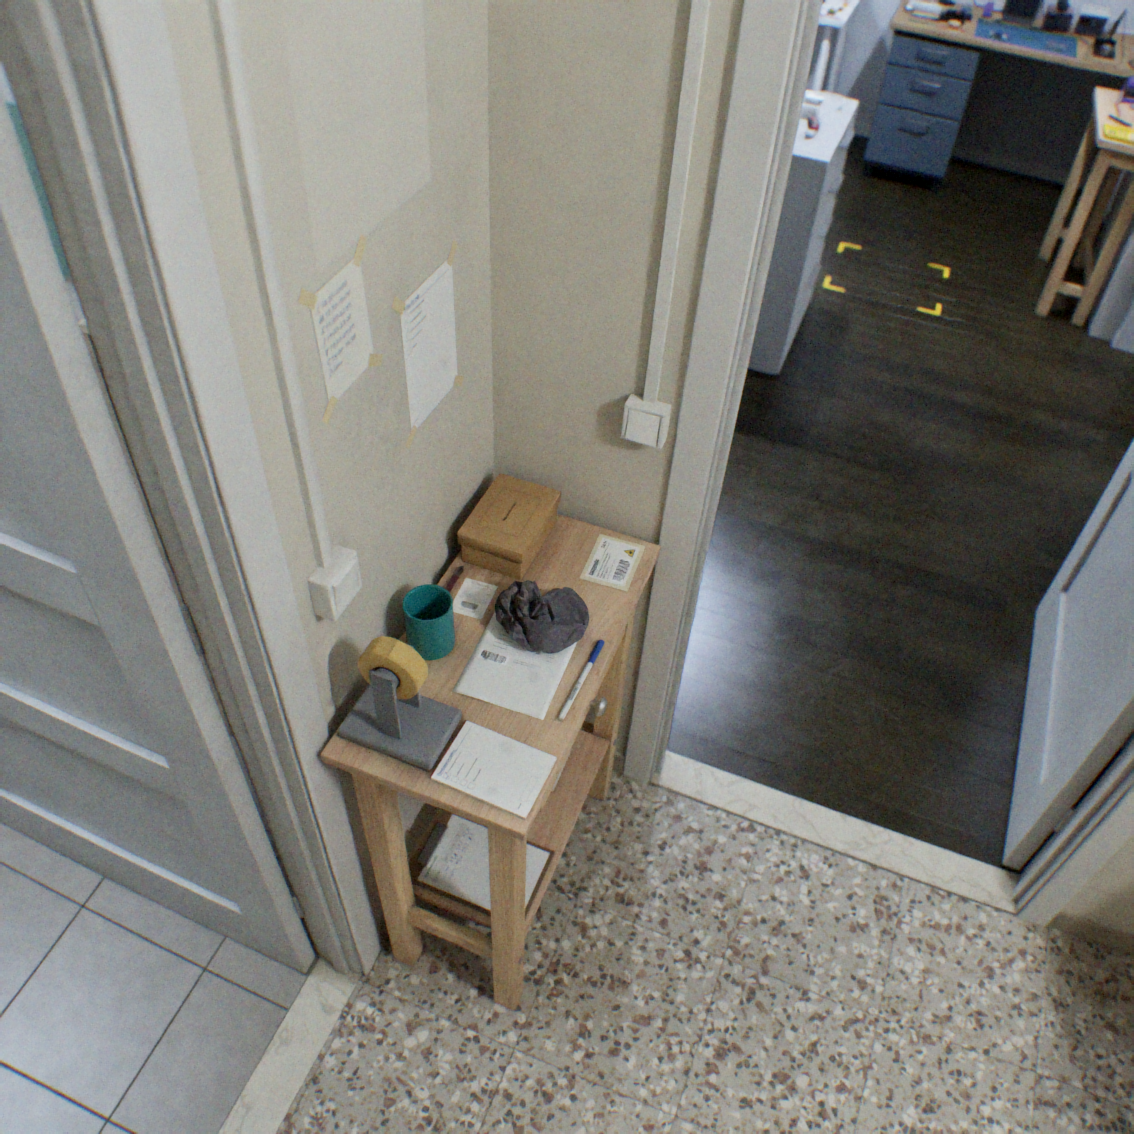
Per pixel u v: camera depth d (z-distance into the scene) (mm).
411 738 1360
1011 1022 1908
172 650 1162
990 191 4688
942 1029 1896
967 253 4200
